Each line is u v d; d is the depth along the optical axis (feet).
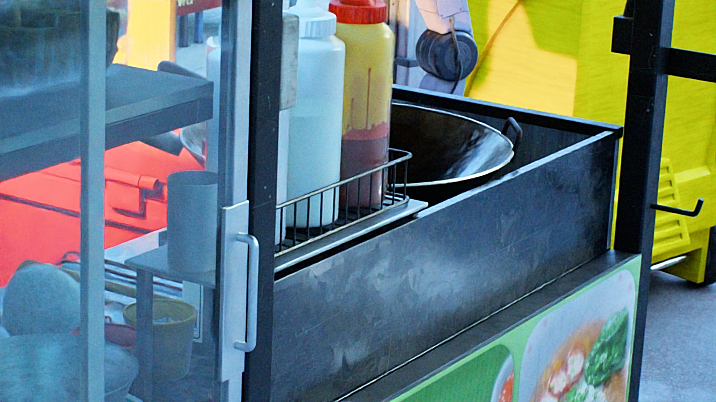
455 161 7.535
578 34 14.641
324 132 5.914
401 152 6.379
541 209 7.201
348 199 6.210
